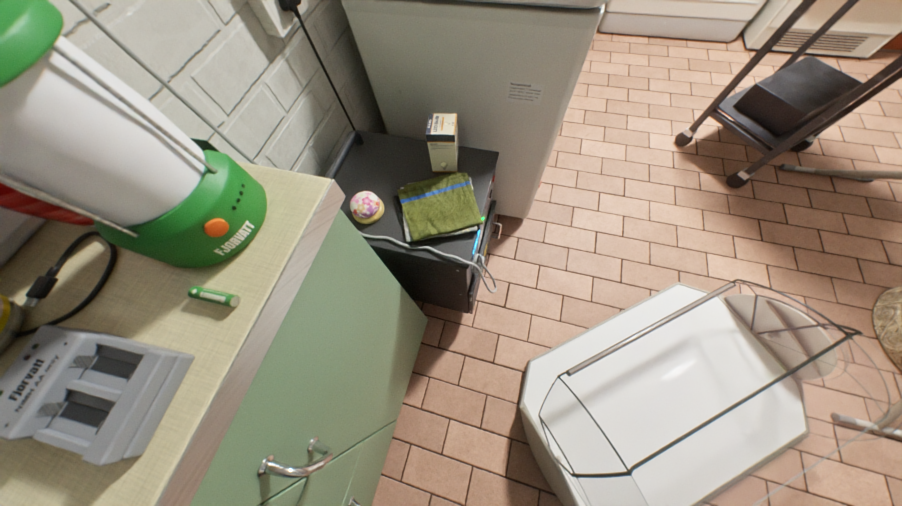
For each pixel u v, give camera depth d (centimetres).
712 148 134.0
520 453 89.9
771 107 105.3
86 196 16.4
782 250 111.3
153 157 17.7
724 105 115.7
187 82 42.8
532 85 66.6
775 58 156.3
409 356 84.4
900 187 119.0
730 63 157.1
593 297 108.7
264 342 23.9
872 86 80.4
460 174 64.5
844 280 105.0
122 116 16.1
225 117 49.3
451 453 91.2
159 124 18.2
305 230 25.9
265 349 24.2
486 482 87.4
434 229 57.8
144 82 38.1
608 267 113.3
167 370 19.7
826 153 128.5
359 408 53.1
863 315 99.6
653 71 158.7
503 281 113.9
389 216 62.3
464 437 92.7
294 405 32.4
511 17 55.3
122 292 24.4
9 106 12.7
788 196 120.8
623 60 164.2
